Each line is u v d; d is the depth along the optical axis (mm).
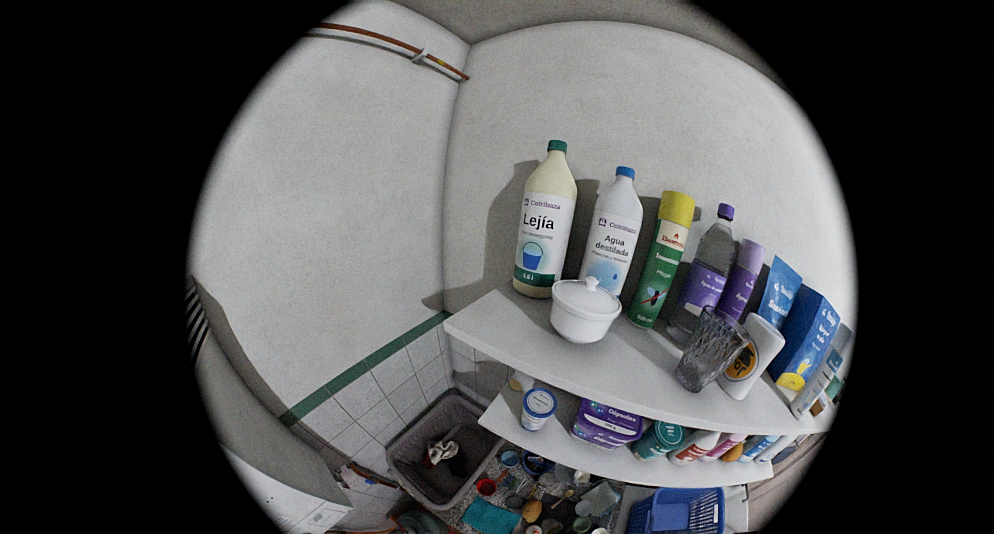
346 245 286
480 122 353
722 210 173
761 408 93
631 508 411
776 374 122
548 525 352
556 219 284
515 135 337
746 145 104
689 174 215
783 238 116
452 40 179
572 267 403
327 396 270
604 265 276
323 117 107
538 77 246
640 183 273
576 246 382
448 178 459
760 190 126
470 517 384
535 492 532
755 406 103
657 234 249
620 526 336
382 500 402
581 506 454
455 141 403
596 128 263
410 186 382
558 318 232
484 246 488
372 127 214
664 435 280
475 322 264
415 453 551
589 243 288
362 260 335
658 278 259
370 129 213
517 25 149
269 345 131
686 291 251
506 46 212
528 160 352
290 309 183
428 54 161
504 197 412
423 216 460
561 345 243
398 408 536
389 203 350
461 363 766
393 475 462
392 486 444
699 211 232
